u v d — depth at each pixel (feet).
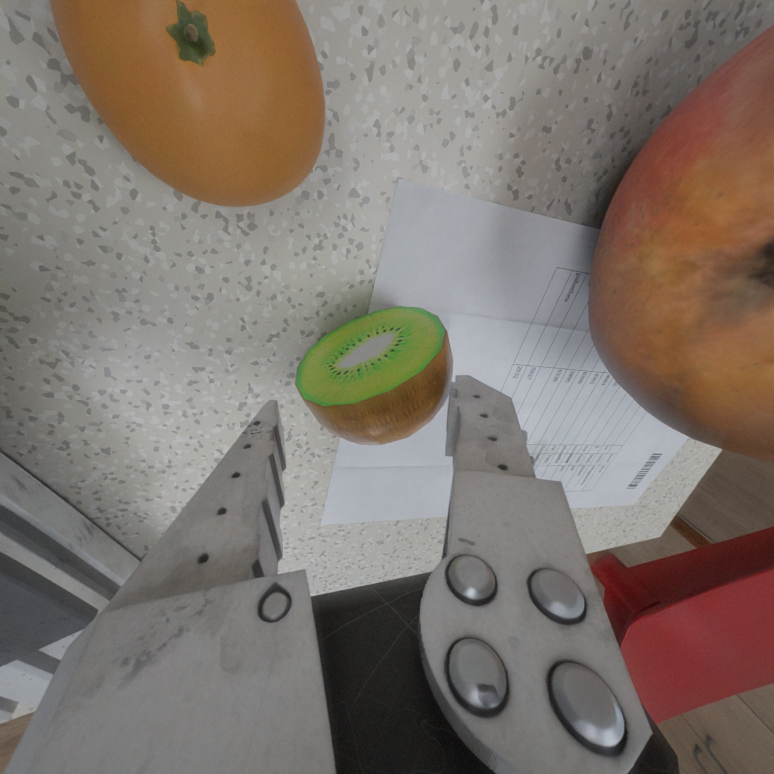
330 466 0.618
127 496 0.548
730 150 0.287
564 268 0.529
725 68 0.321
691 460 0.900
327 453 0.601
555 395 0.664
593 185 0.477
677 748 5.117
